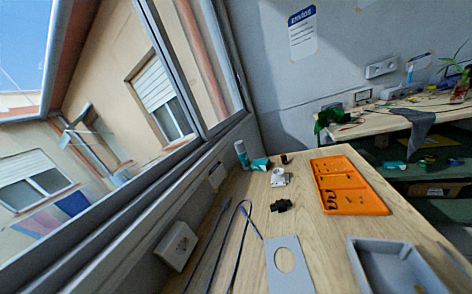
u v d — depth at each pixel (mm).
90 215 242
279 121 1270
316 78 994
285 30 911
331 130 710
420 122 483
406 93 724
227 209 433
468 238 661
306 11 824
